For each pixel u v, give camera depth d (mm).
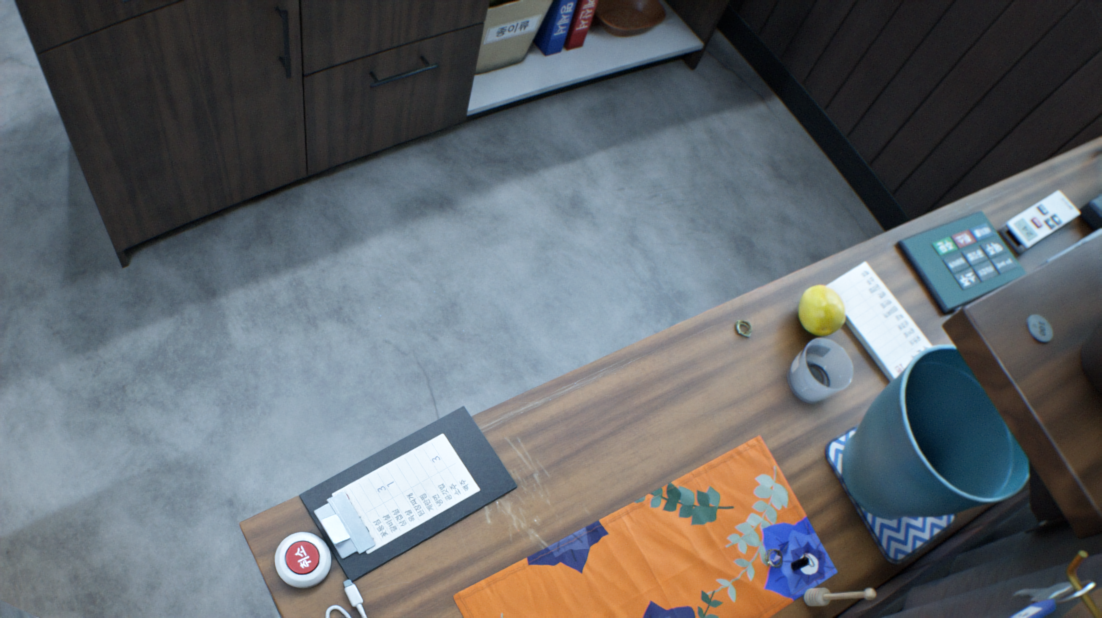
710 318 947
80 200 1963
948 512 763
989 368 526
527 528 861
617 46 2057
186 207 1787
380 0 1462
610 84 2147
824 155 2117
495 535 857
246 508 1740
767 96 2175
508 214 1988
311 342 1860
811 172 2093
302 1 1383
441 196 1997
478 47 1714
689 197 2036
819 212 2050
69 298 1877
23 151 2010
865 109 1910
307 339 1862
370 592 835
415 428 1807
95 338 1847
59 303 1872
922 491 747
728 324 946
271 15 1383
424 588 838
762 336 944
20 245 1919
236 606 1678
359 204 1980
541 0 1774
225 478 1758
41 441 1768
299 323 1874
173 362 1835
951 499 727
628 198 2023
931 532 873
